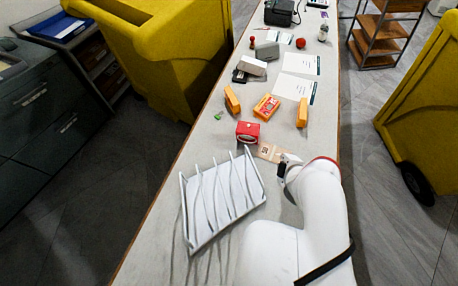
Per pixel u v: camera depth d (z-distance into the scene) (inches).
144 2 39.16
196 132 32.28
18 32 52.22
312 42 52.37
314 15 62.29
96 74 59.25
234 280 10.56
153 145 59.35
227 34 60.52
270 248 10.33
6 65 42.21
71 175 52.27
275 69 44.98
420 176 47.27
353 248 10.39
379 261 41.64
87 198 48.58
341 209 11.25
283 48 50.54
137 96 69.16
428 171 46.04
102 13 37.68
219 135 32.10
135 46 32.08
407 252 42.88
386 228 45.03
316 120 34.61
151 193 49.11
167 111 59.22
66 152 52.44
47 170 49.39
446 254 43.45
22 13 52.72
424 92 46.18
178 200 24.10
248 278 9.82
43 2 56.67
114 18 36.45
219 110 36.21
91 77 58.12
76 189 50.00
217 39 54.80
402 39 105.18
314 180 12.55
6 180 43.39
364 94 77.46
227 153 29.58
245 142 30.93
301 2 68.32
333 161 17.15
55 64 46.78
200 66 51.07
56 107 48.23
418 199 47.92
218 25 53.66
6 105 40.24
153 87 57.22
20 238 45.09
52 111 47.56
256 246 10.43
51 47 51.42
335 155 29.16
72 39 50.67
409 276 40.88
